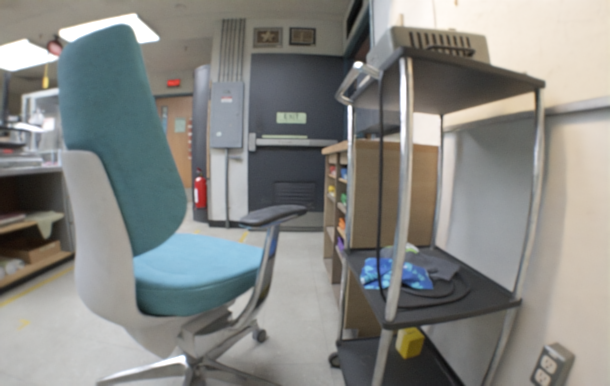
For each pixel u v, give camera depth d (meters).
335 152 1.364
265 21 2.675
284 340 1.049
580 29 0.303
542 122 0.399
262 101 2.697
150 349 0.497
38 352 0.680
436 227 0.843
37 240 1.499
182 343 0.590
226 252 0.766
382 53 0.513
